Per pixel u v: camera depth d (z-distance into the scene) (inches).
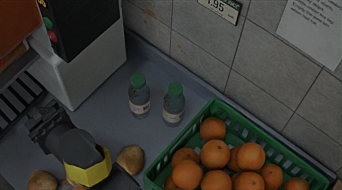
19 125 43.22
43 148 25.76
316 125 36.05
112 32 41.51
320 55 29.26
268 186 38.73
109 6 33.96
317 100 33.47
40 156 41.65
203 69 43.10
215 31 36.80
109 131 43.72
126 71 47.90
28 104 44.73
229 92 42.80
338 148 35.99
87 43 34.57
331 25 26.38
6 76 35.21
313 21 27.37
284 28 30.05
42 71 40.86
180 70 45.21
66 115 25.60
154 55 46.90
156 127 44.26
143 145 43.06
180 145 41.48
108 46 42.59
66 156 21.70
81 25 32.10
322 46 28.45
